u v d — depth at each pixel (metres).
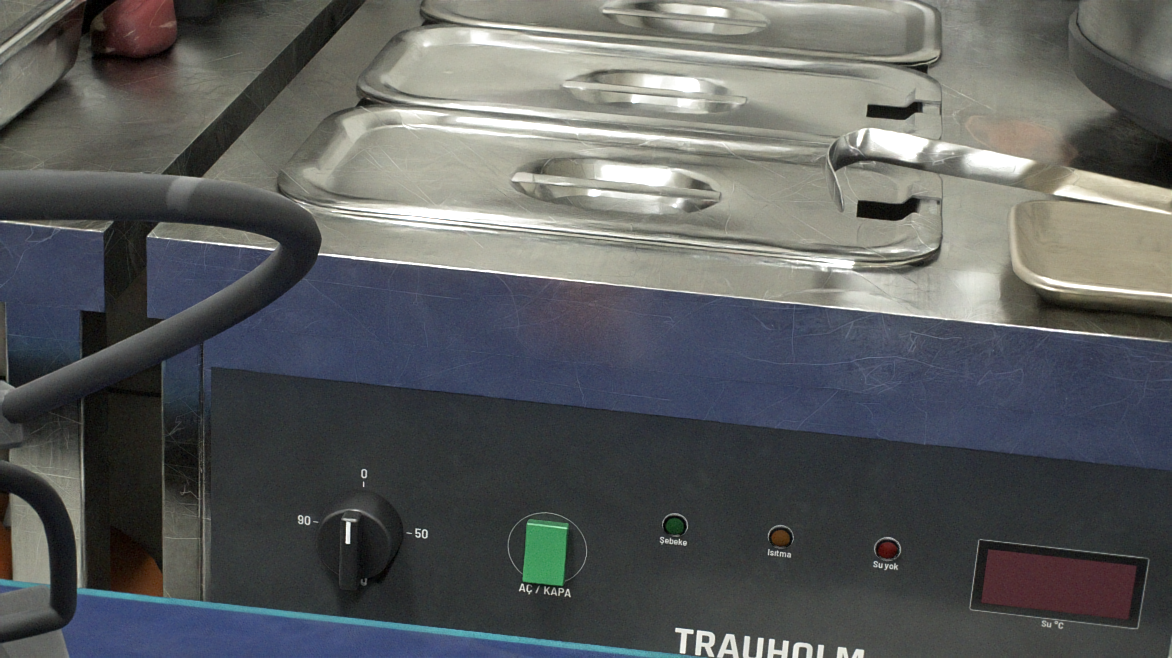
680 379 1.112
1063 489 1.106
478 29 1.458
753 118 1.335
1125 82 1.281
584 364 1.116
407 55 1.399
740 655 1.159
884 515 1.123
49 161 1.192
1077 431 1.095
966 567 1.126
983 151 1.150
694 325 1.080
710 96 1.371
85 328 1.173
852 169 1.259
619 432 1.126
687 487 1.131
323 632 1.049
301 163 1.199
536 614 1.166
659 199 1.243
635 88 1.377
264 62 1.379
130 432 1.898
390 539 1.141
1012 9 1.602
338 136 1.243
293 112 1.292
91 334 1.183
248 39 1.423
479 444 1.138
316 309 1.103
